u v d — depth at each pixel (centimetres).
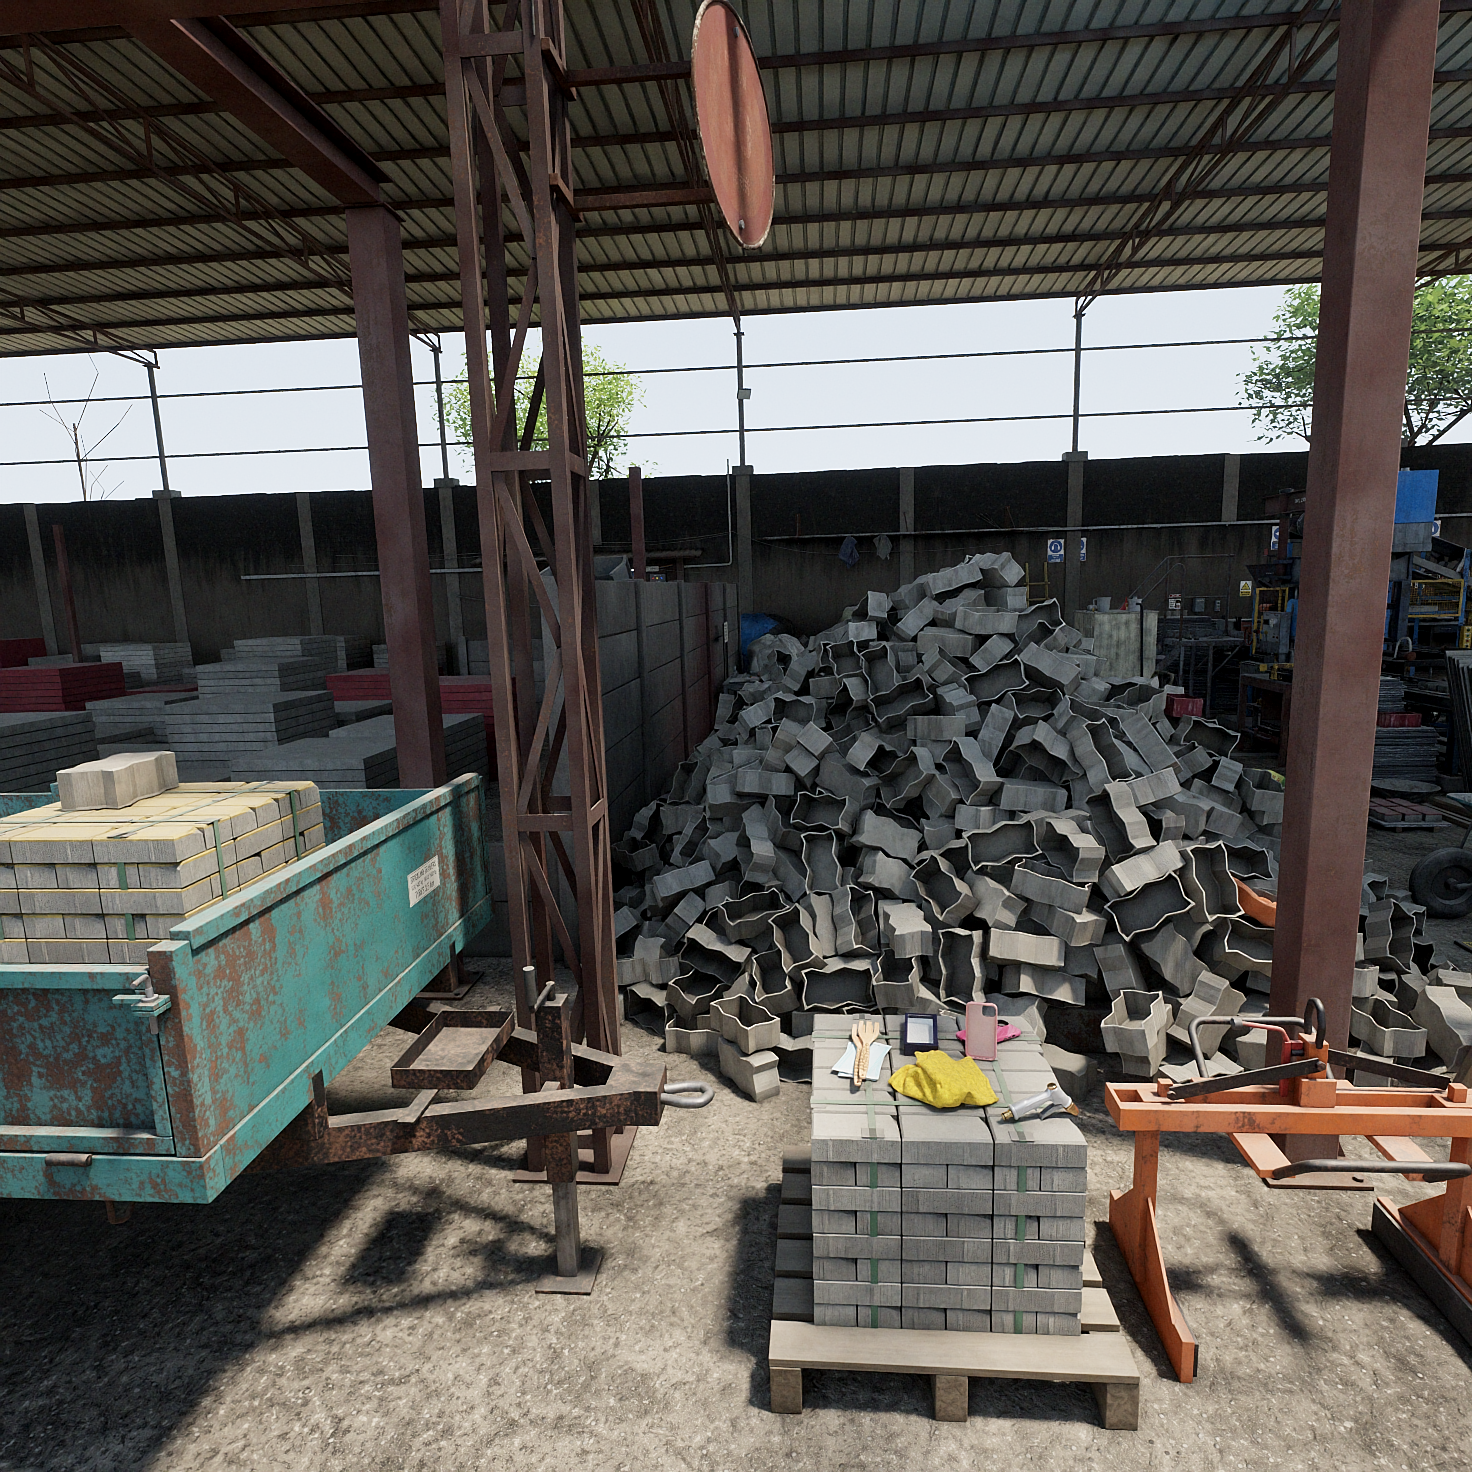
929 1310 210.9
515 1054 259.6
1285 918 279.8
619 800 549.4
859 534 1643.7
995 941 346.1
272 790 252.3
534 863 277.1
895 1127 208.0
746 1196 281.5
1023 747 386.9
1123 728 397.0
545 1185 289.7
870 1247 209.1
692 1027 380.7
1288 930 278.1
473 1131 223.0
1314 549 260.2
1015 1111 206.9
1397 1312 230.1
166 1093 166.0
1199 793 434.4
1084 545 1715.9
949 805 390.6
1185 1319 217.4
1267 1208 269.2
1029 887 347.7
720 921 392.5
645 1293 243.9
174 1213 281.7
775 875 412.1
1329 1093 220.5
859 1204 207.4
